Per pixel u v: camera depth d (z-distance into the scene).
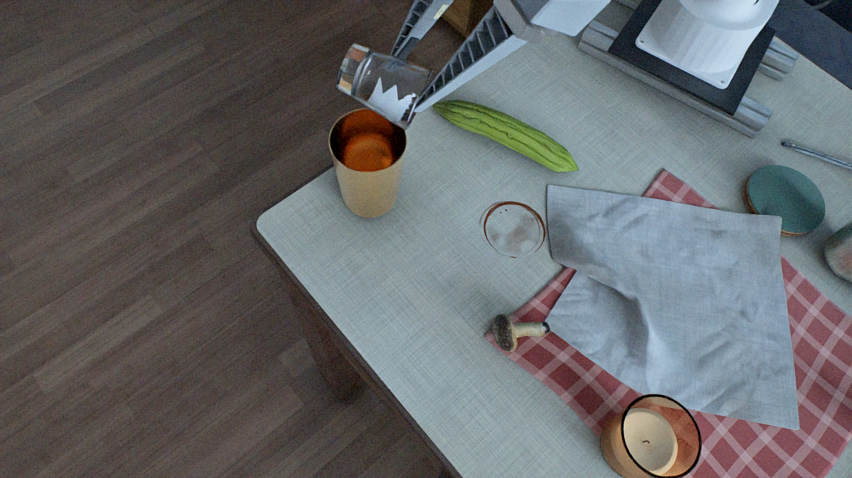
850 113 0.789
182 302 1.379
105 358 1.310
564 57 0.801
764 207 0.697
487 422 0.578
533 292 0.643
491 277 0.648
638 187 0.713
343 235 0.659
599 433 0.579
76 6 1.771
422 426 0.572
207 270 1.419
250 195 1.518
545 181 0.708
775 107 0.785
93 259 1.413
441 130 0.732
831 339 0.640
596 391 0.598
